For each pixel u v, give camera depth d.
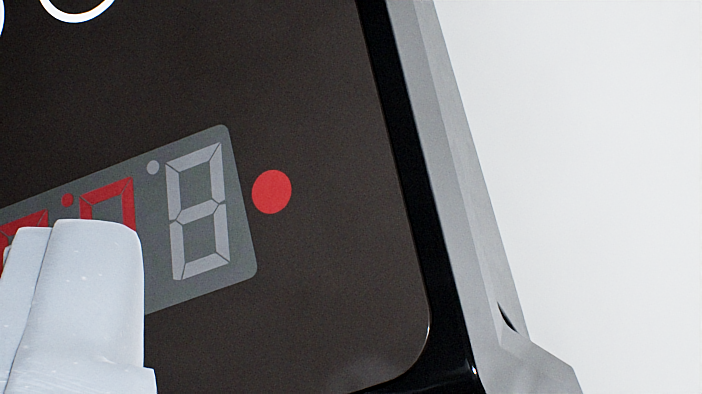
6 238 0.223
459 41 0.236
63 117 0.223
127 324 0.147
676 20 0.224
